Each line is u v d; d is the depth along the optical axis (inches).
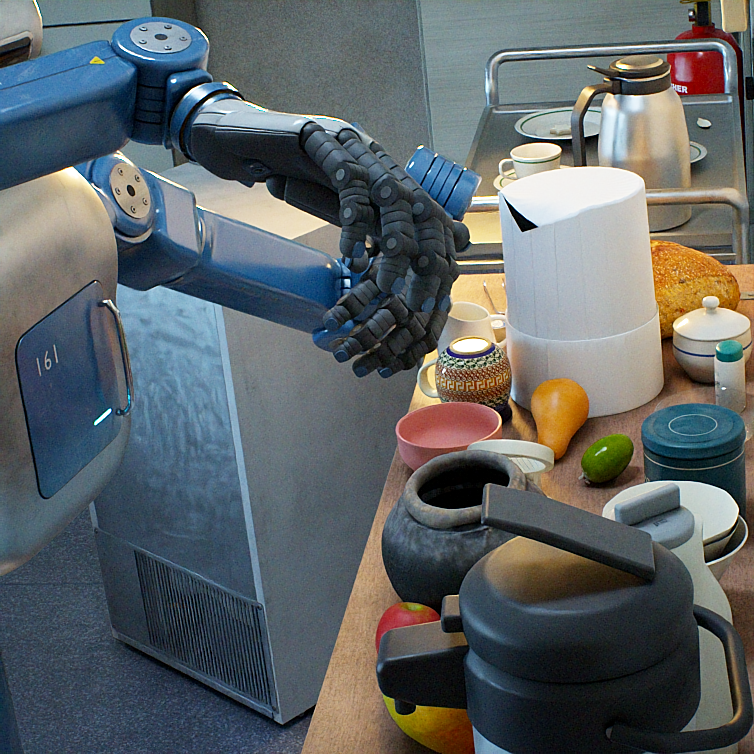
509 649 49.63
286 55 227.69
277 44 227.27
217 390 121.68
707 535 73.00
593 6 208.05
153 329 124.42
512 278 90.60
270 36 226.98
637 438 88.59
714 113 137.35
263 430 122.99
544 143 125.71
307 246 96.45
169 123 59.43
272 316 96.79
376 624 75.91
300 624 129.53
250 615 128.96
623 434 84.80
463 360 89.97
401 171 55.73
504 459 74.71
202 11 226.81
